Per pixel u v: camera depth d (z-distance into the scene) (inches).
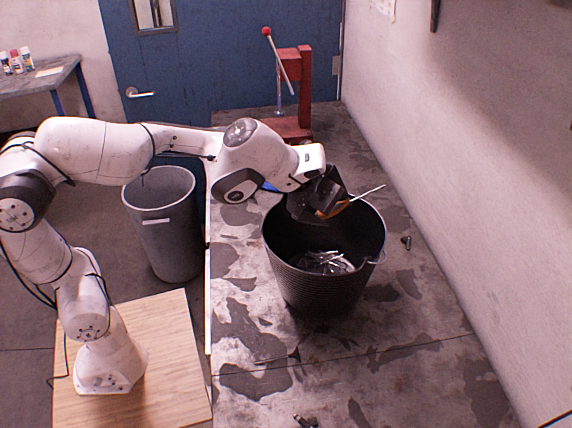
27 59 109.16
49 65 115.91
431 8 40.82
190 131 30.98
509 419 32.60
